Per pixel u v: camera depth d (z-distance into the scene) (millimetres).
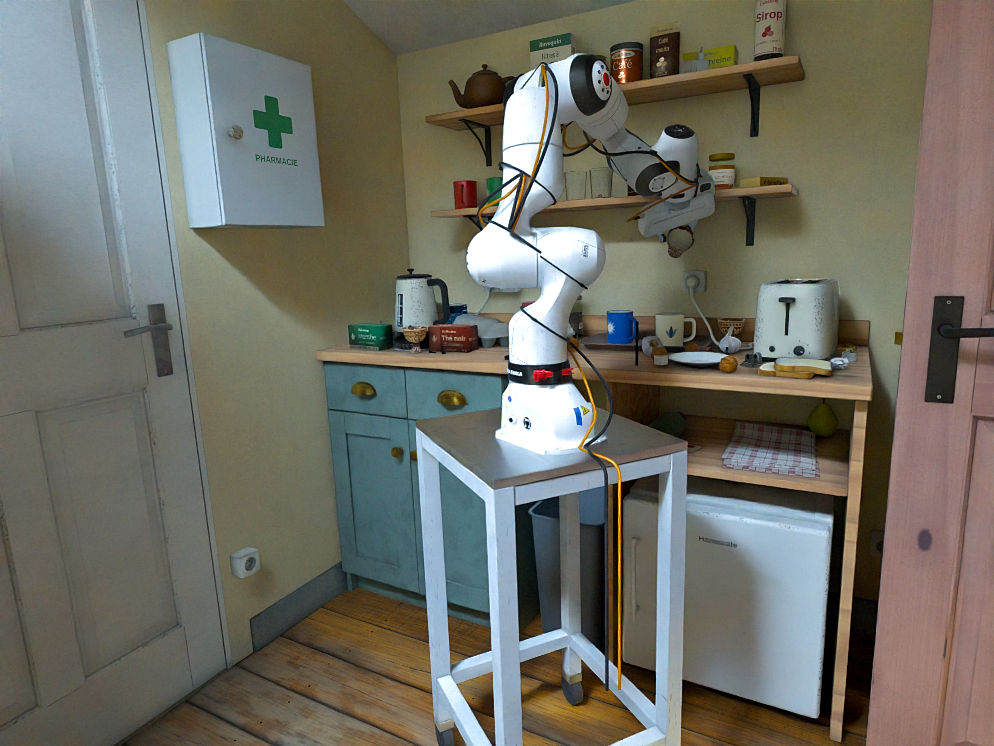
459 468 1113
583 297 2093
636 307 2010
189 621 1679
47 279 1335
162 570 1611
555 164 1113
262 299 1821
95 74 1398
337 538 2160
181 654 1665
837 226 1697
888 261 1655
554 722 1550
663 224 1634
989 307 1009
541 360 1147
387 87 2239
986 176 976
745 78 1613
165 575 1621
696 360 1561
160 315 1550
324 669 1781
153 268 1531
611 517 1638
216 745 1517
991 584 1075
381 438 1966
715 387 1406
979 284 1005
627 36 1870
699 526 1522
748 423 1746
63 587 1398
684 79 1632
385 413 1928
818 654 1440
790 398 1836
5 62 1245
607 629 1073
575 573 1535
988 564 1072
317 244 1994
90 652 1466
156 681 1607
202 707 1651
